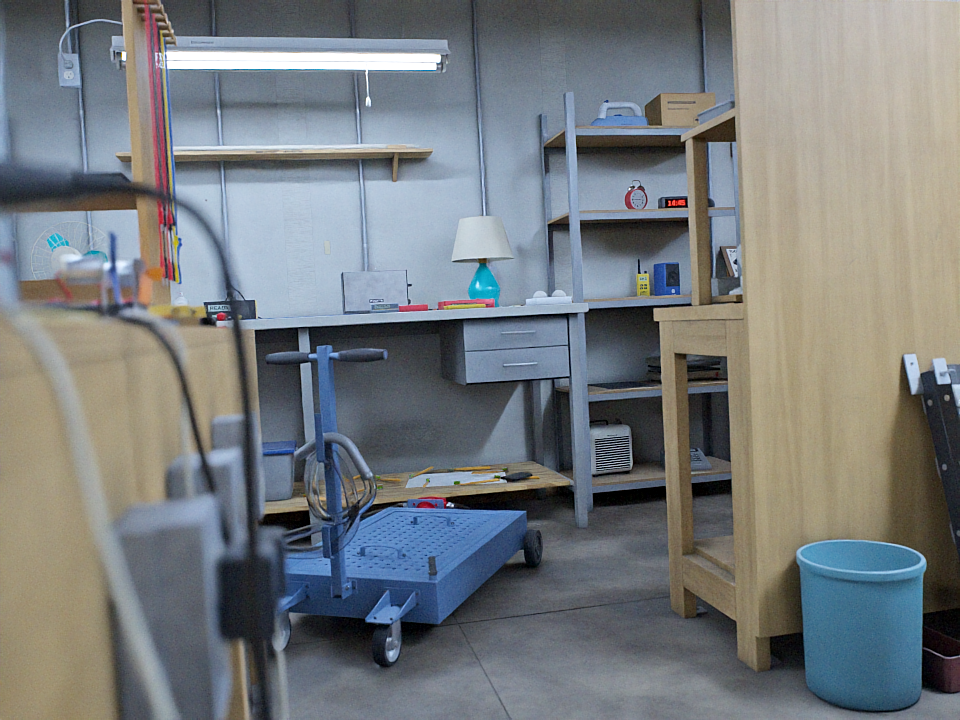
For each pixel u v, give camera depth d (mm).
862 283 1965
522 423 4025
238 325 383
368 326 3795
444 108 3892
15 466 299
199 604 432
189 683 433
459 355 3398
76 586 366
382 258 3858
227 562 450
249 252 3735
